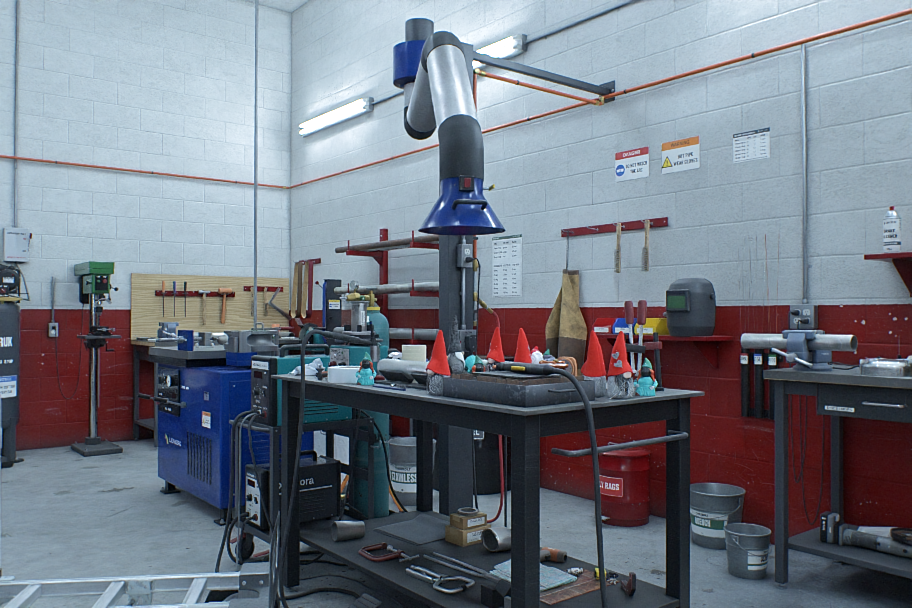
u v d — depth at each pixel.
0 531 3.962
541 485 5.005
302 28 7.696
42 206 6.450
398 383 2.680
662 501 4.262
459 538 3.009
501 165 5.336
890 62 3.340
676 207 4.207
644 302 2.445
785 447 3.148
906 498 3.276
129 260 6.884
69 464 5.751
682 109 4.181
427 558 2.843
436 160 5.925
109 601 2.278
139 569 3.382
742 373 3.838
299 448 2.823
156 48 7.047
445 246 3.806
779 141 3.742
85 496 4.739
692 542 3.794
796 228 3.672
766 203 3.793
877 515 3.368
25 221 6.369
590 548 3.701
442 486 3.809
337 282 6.776
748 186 3.870
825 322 3.558
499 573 2.663
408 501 4.520
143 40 6.975
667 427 2.476
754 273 3.841
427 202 6.012
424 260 6.037
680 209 4.187
